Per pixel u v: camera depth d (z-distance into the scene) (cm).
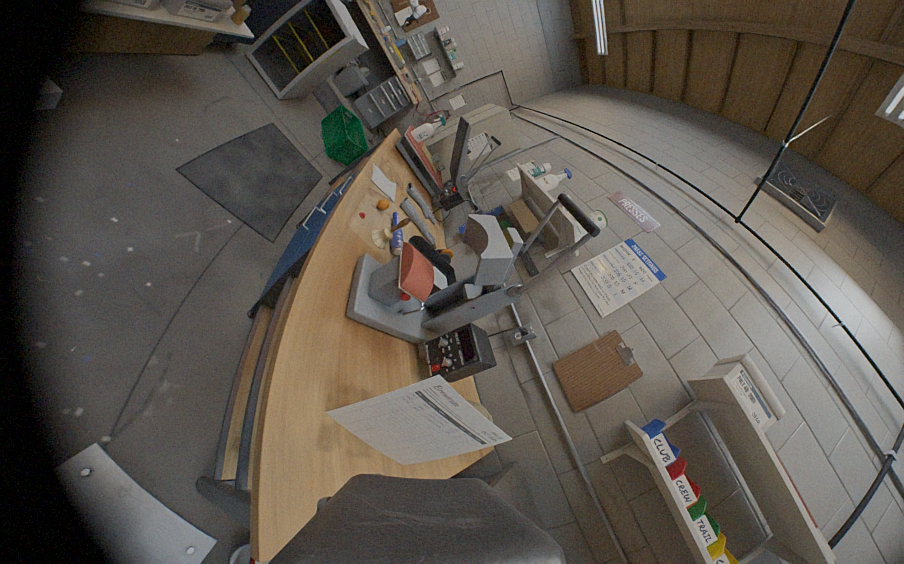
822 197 65.3
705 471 36.3
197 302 26.6
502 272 47.0
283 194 80.7
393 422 23.6
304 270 30.6
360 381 32.0
